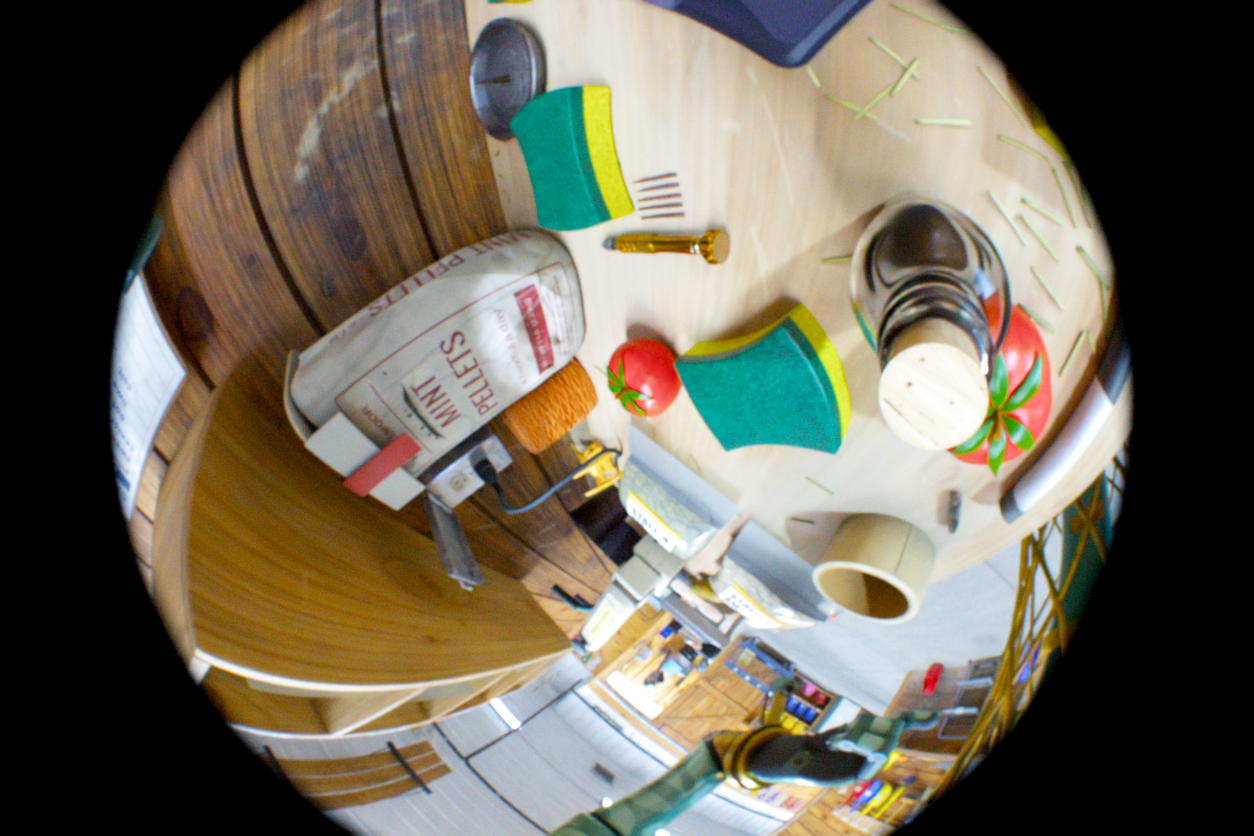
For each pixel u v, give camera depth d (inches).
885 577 4.50
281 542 4.63
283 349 6.67
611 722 140.57
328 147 4.41
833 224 3.59
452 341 7.44
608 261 8.24
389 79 4.28
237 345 4.88
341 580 6.42
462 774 43.22
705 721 134.84
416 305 6.66
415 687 5.79
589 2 2.62
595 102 4.37
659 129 4.50
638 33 2.97
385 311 6.44
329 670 3.10
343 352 5.74
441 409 8.28
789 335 4.43
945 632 33.43
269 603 2.78
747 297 5.75
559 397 13.07
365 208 6.84
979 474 3.10
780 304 5.27
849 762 2.21
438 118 6.58
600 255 8.32
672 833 45.56
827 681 117.55
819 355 4.54
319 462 9.57
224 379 4.45
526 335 9.14
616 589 18.74
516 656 13.90
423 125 6.40
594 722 141.53
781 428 5.68
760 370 5.29
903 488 4.87
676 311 7.55
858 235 3.38
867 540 5.39
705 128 3.94
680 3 1.97
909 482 4.68
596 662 201.77
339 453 5.70
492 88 5.92
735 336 6.61
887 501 5.39
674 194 5.31
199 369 3.52
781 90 2.60
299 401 4.98
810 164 3.21
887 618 4.95
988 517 3.00
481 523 20.95
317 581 5.22
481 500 19.67
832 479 6.56
